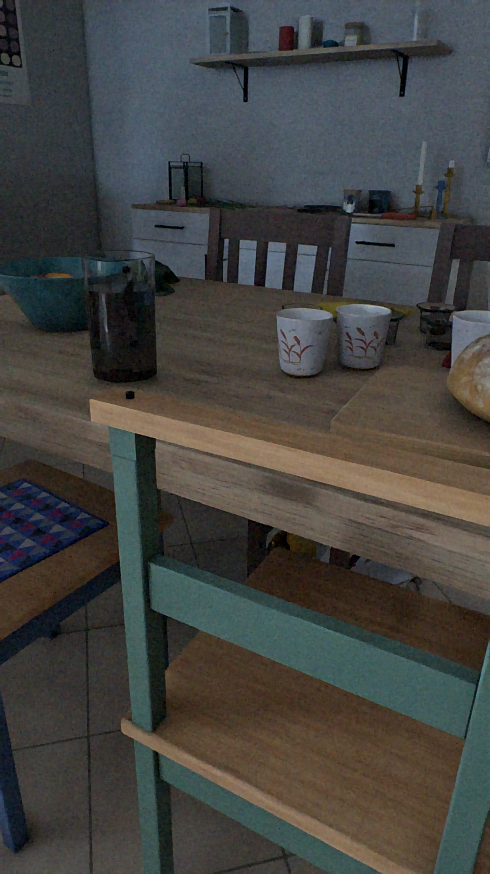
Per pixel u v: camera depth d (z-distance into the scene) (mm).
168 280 1487
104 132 3608
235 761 651
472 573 599
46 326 1091
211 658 786
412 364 961
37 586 912
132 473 549
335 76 2839
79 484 1202
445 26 2549
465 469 423
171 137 3390
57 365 921
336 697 732
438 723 487
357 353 907
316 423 732
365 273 2605
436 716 486
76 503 1135
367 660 500
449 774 641
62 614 955
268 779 632
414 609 881
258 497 708
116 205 3745
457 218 2632
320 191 3061
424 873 551
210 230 1713
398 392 774
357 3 2689
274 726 692
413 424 678
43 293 1024
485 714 455
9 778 937
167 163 3460
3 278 1025
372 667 500
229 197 3332
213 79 3149
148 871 798
